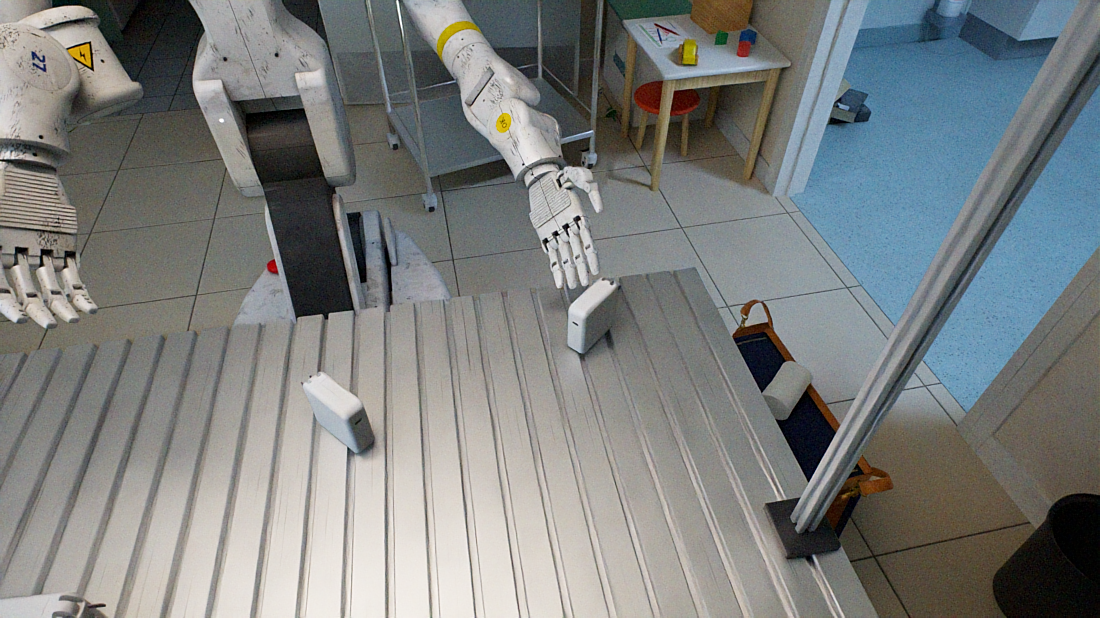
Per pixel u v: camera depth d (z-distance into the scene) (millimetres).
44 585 679
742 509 724
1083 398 1333
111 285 2059
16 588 665
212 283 2065
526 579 668
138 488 743
